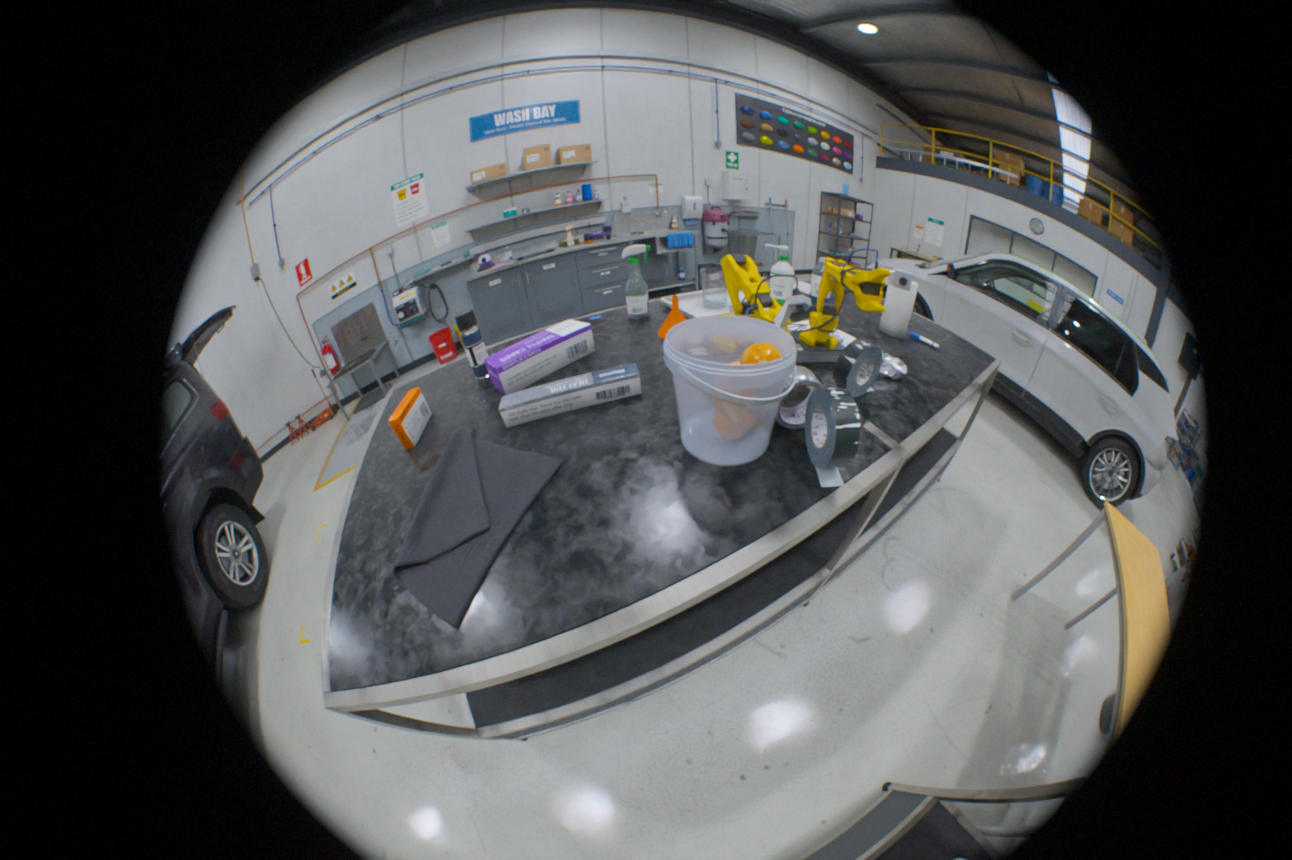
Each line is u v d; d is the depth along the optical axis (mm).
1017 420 1928
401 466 574
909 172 3704
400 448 624
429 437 650
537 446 608
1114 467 858
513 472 550
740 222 4130
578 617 360
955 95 1771
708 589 390
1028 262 1248
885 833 249
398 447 628
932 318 2296
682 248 3471
